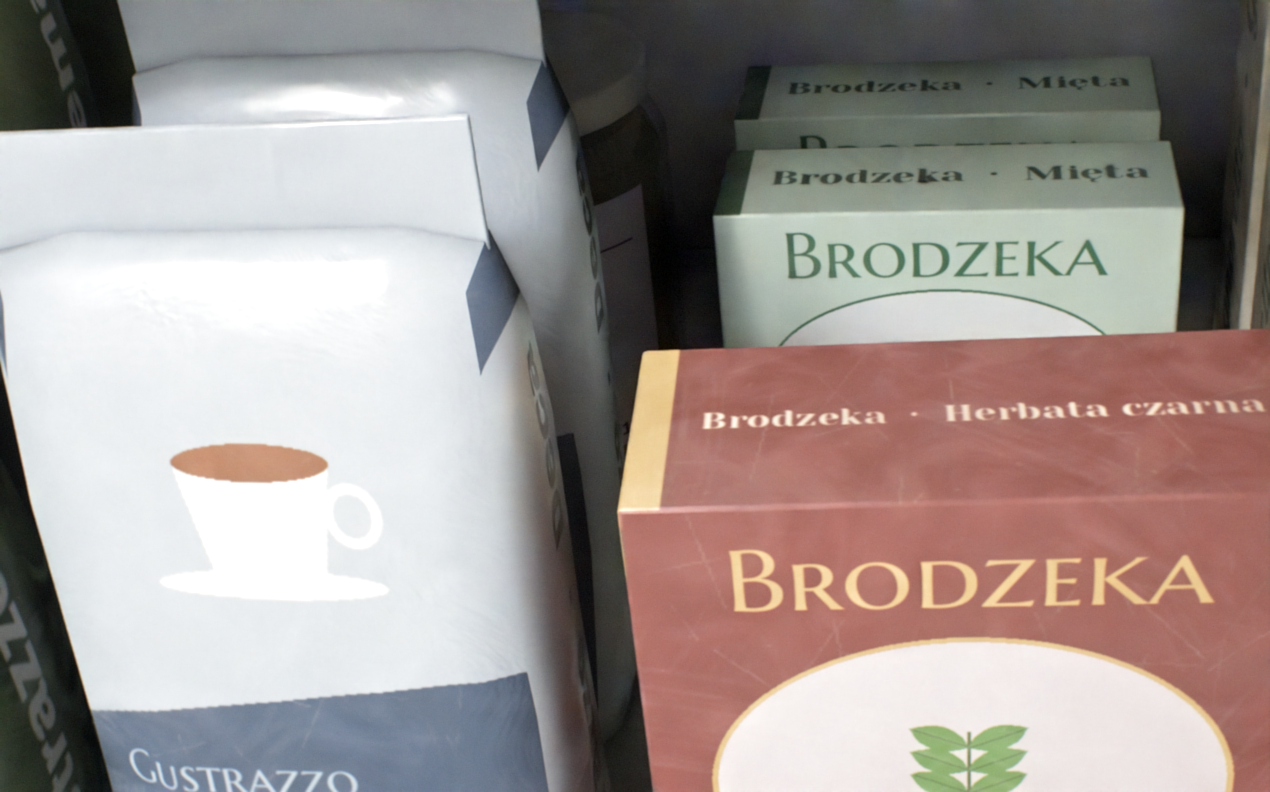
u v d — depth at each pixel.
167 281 0.368
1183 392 0.374
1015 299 0.546
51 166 0.369
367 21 0.443
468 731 0.403
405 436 0.373
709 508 0.357
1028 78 0.606
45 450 0.388
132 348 0.374
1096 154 0.555
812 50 0.751
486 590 0.386
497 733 0.404
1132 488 0.349
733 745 0.390
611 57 0.604
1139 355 0.387
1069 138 0.586
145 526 0.391
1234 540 0.350
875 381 0.388
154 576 0.396
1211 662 0.366
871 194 0.547
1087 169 0.547
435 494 0.377
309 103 0.445
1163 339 0.391
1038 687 0.374
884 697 0.379
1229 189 0.619
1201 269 0.745
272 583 0.393
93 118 0.489
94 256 0.371
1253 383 0.374
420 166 0.359
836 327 0.561
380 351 0.368
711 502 0.358
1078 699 0.375
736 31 0.751
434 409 0.371
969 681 0.375
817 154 0.573
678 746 0.392
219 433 0.379
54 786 0.469
